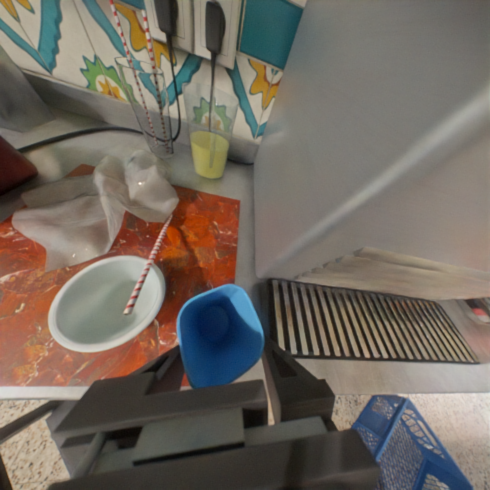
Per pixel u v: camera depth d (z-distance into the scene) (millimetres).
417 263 117
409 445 845
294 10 228
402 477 764
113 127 363
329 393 69
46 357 134
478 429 980
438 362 184
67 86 320
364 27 84
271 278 192
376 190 65
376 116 68
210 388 56
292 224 128
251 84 303
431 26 52
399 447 828
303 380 75
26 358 130
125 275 171
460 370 234
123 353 147
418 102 52
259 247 214
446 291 184
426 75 51
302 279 182
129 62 243
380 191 64
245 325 130
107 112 357
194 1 218
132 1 231
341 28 106
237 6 219
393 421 767
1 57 245
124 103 339
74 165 272
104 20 249
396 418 773
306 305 180
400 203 66
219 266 227
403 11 63
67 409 487
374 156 65
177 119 360
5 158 198
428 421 934
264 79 296
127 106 343
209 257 231
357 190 71
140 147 354
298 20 235
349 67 91
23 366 128
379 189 64
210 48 242
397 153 57
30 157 257
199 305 136
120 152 325
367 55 79
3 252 169
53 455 562
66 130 321
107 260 150
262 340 99
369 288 200
